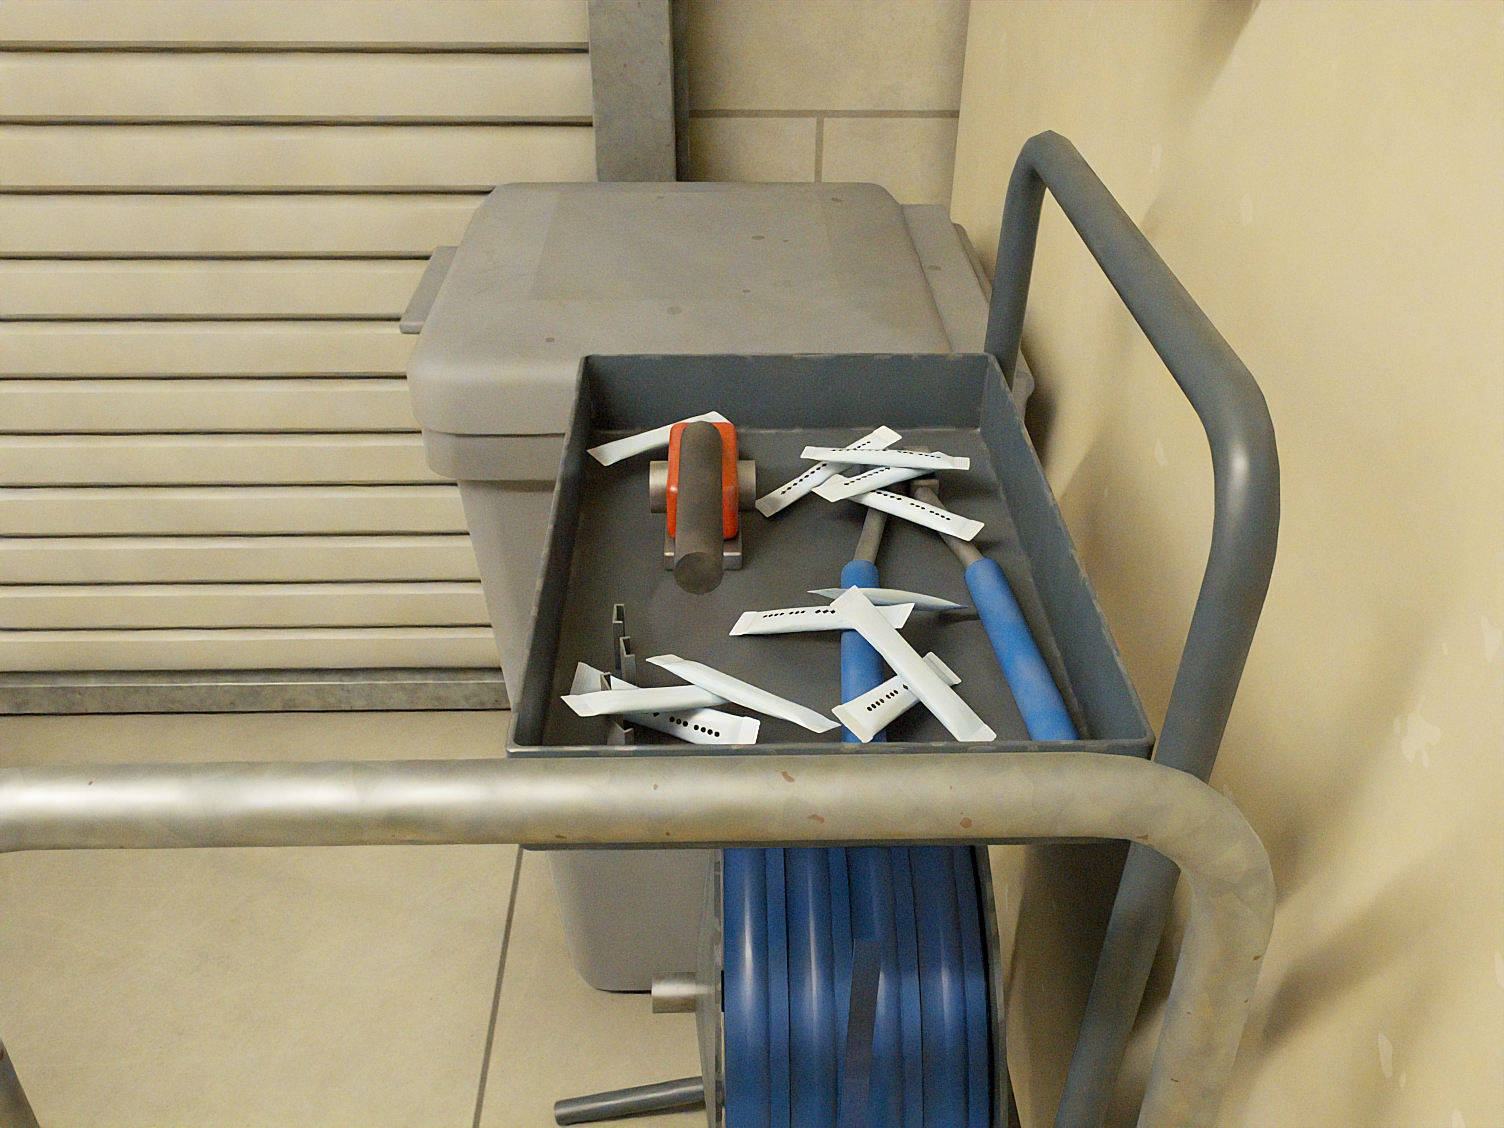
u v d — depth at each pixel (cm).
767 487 81.5
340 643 180.5
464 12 135.0
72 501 166.8
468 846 164.6
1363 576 56.6
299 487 167.8
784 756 42.5
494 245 114.5
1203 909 44.9
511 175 144.7
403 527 170.2
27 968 148.5
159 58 137.6
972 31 141.4
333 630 180.6
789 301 102.8
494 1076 137.5
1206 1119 49.7
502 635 113.8
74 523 168.5
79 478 164.8
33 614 176.5
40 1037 141.0
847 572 70.7
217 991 146.1
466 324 100.4
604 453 81.1
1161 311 53.6
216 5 134.1
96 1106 134.3
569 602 71.2
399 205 146.6
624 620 66.4
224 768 41.5
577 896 134.2
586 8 135.1
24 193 146.0
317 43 136.6
